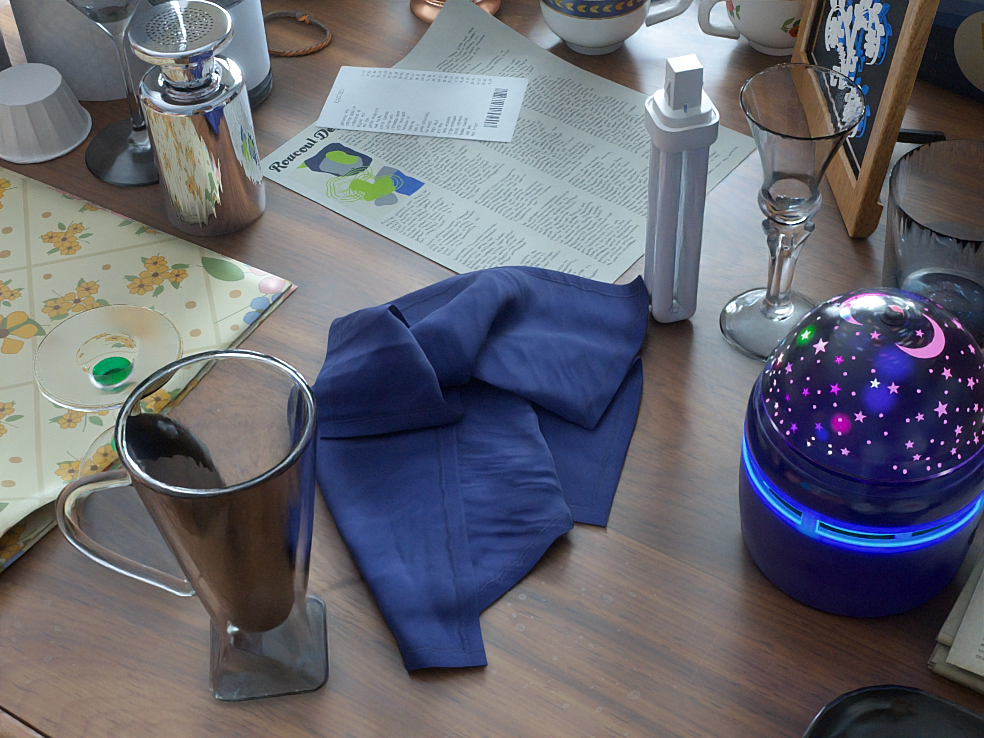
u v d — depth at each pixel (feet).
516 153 3.411
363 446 2.790
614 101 3.535
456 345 2.862
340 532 2.643
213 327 3.034
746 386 2.888
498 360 2.896
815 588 2.472
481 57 3.673
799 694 2.415
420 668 2.472
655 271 2.914
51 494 2.698
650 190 2.838
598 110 3.513
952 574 2.514
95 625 2.554
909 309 2.299
